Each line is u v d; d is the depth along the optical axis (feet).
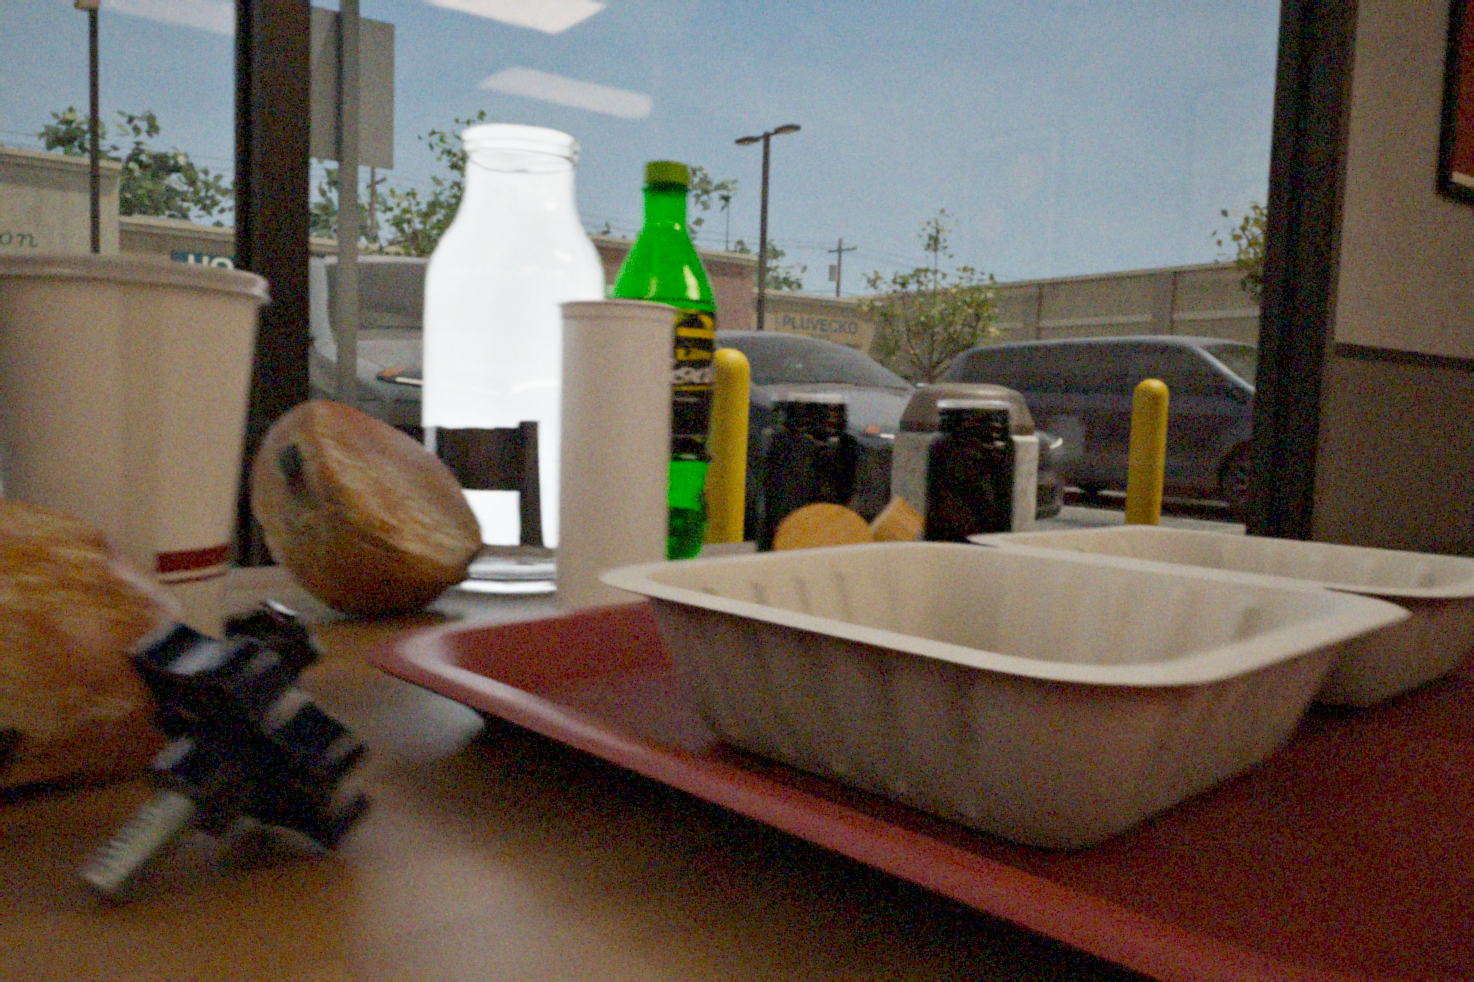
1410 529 8.016
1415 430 7.940
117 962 0.594
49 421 1.162
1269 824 0.834
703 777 0.713
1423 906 0.698
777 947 0.635
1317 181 7.107
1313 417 7.216
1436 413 8.113
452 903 0.677
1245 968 0.485
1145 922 0.526
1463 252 8.165
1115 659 1.128
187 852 0.740
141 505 1.199
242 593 1.711
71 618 0.830
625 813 0.837
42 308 1.142
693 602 0.867
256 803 0.716
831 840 0.617
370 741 0.993
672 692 1.165
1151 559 1.672
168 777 0.679
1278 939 0.647
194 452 1.233
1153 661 1.097
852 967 0.615
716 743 0.992
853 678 0.812
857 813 0.658
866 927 0.664
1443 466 8.249
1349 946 0.641
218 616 1.320
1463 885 0.733
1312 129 7.127
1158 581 1.127
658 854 0.762
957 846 0.771
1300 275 7.203
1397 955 0.632
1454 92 7.722
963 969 0.617
